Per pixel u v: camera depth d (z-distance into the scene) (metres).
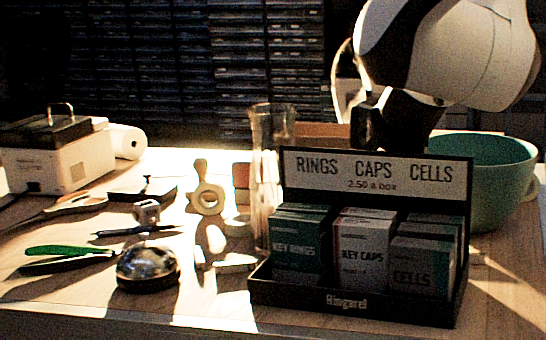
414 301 0.751
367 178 0.849
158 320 0.784
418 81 0.629
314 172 0.866
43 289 0.863
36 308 0.817
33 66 3.143
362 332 0.751
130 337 0.794
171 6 4.323
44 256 0.959
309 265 0.836
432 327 0.756
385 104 0.804
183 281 0.876
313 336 0.744
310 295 0.787
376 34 0.606
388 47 0.600
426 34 0.591
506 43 0.627
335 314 0.787
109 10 4.419
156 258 0.845
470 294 0.827
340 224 0.805
